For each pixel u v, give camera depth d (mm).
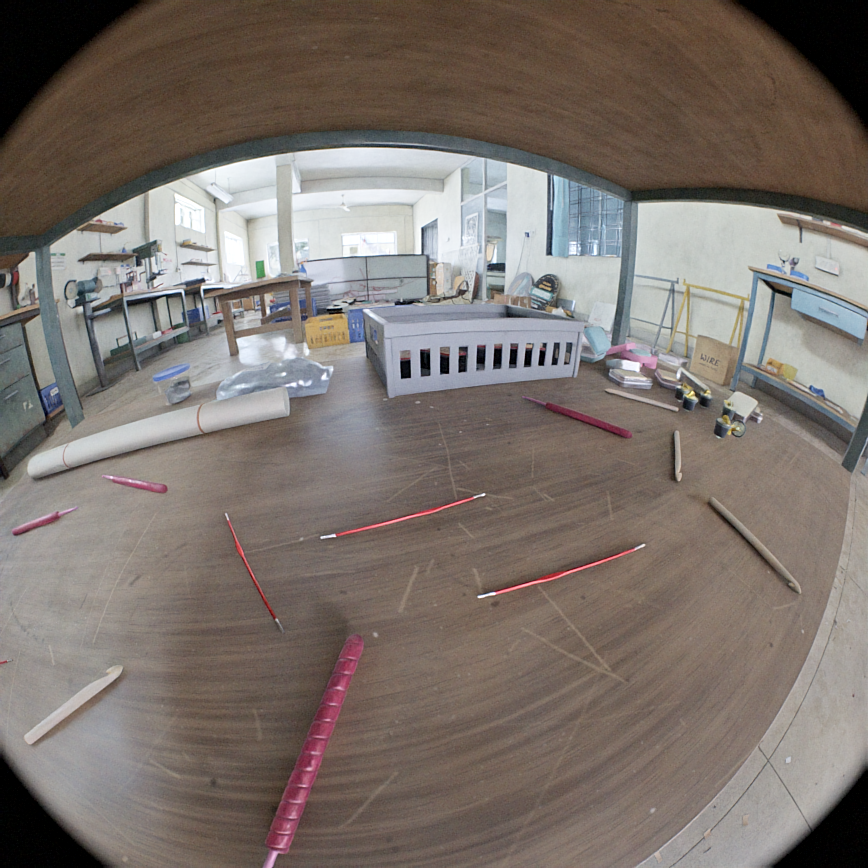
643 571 197
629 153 432
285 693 127
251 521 249
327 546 230
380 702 130
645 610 168
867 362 547
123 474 299
